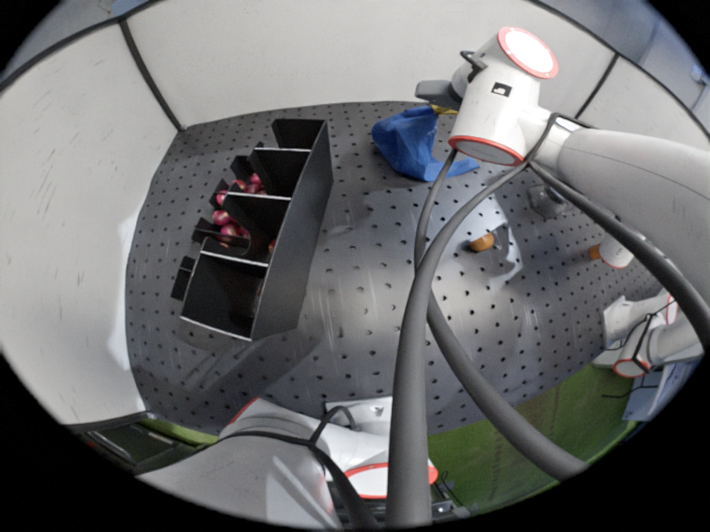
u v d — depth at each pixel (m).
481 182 0.572
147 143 0.539
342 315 0.398
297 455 0.066
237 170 0.511
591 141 0.112
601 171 0.098
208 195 0.541
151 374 0.277
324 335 0.376
